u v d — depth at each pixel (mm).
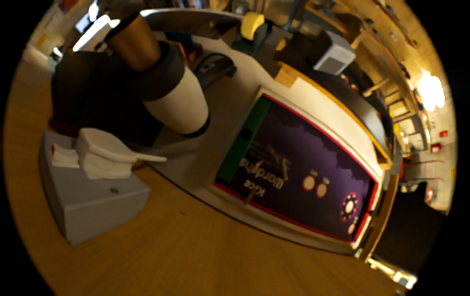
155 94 105
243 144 255
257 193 255
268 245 189
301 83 291
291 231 243
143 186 99
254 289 75
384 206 219
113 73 101
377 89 1068
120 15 1179
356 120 236
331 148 266
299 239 239
